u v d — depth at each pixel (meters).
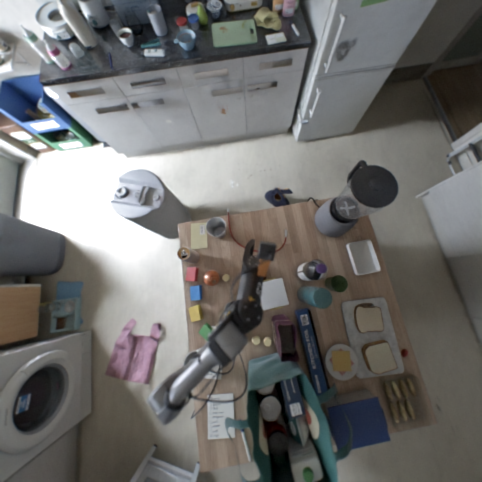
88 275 1.875
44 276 1.879
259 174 2.098
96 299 1.823
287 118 1.943
